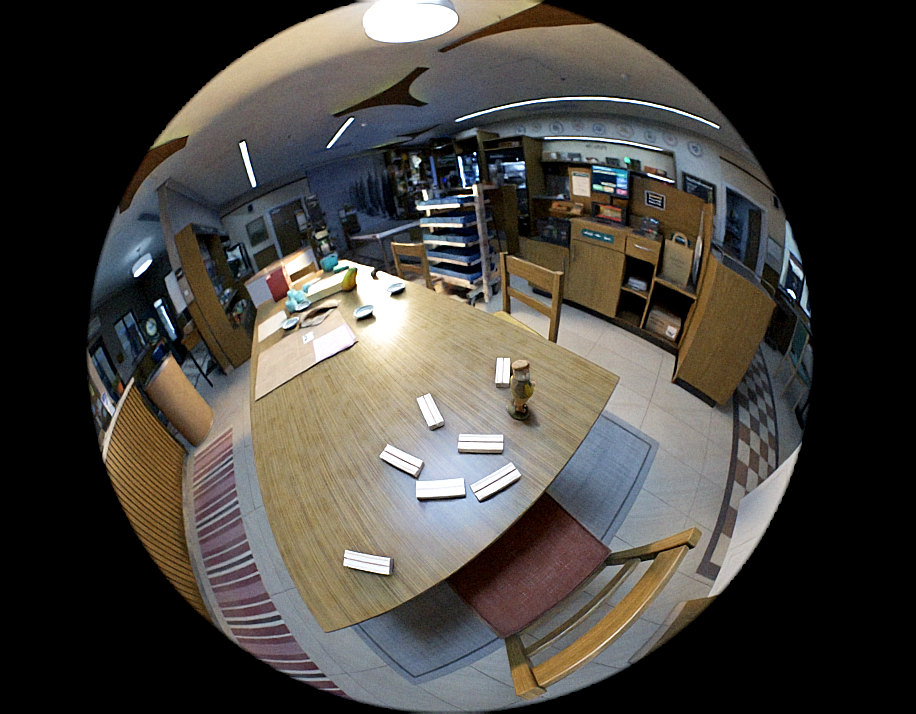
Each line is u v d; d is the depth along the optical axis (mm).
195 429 1259
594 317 1996
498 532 313
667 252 1152
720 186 945
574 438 425
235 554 588
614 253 1469
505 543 477
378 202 5933
